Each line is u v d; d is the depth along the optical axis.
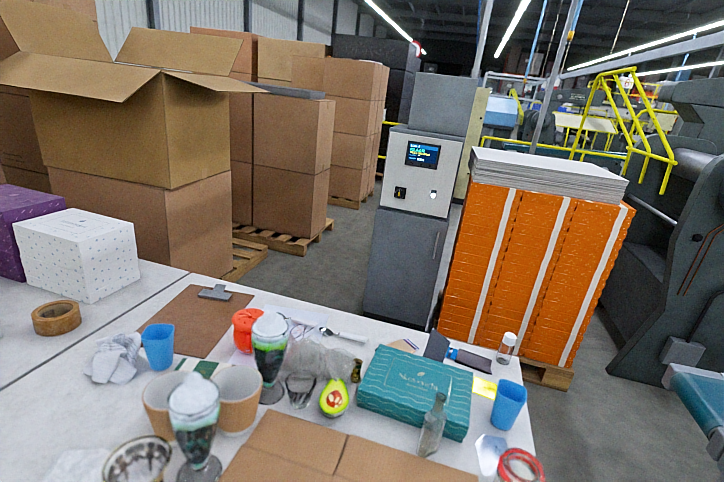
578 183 1.806
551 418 1.945
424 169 2.107
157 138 1.867
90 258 1.082
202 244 2.350
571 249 1.883
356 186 4.673
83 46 2.209
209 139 2.196
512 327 2.115
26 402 0.786
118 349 0.886
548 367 2.111
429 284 2.331
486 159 1.855
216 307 1.168
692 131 2.863
